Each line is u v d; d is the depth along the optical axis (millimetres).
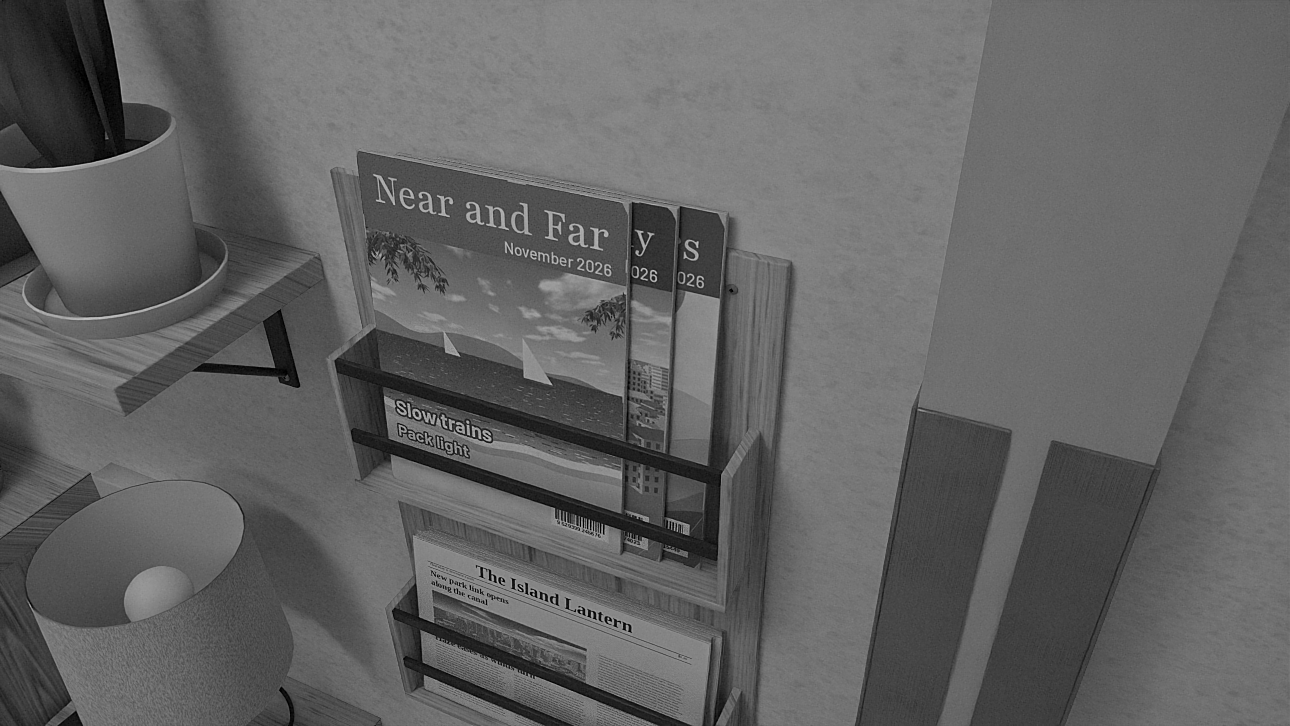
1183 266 449
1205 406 542
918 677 658
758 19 536
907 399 623
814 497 699
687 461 652
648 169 616
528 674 908
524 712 906
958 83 509
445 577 902
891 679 670
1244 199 424
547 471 743
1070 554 554
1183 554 596
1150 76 415
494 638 908
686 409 675
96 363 667
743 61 553
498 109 642
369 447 822
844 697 798
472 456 772
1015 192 465
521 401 723
